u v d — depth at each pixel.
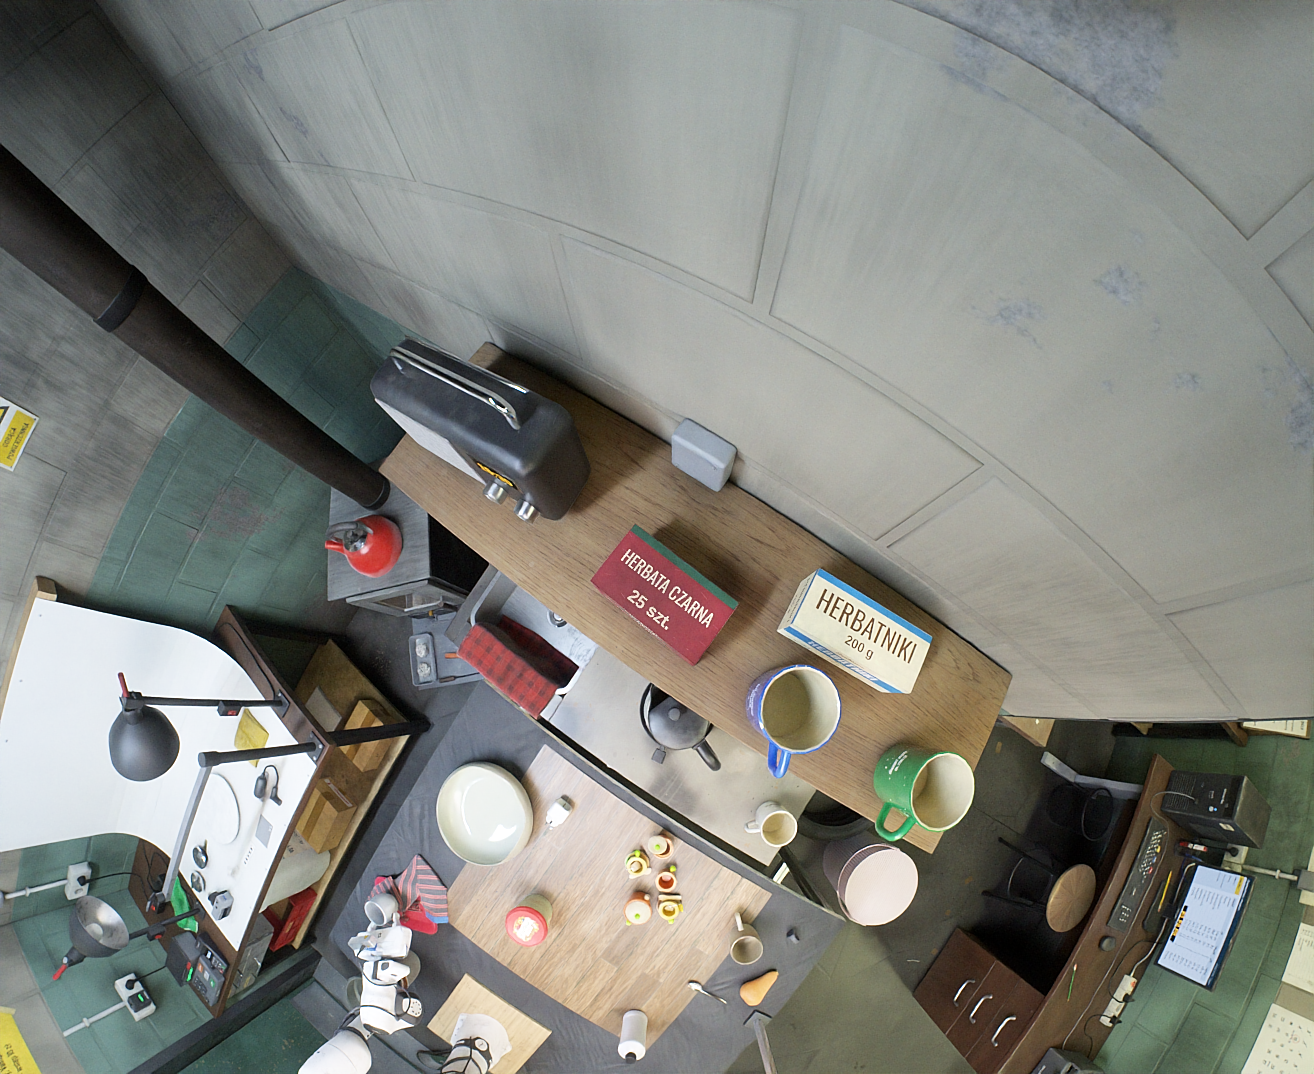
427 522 1.295
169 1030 0.507
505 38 0.161
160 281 0.520
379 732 1.395
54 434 0.405
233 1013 0.782
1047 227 0.129
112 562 0.666
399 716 1.643
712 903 1.015
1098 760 1.777
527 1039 0.868
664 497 0.538
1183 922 0.781
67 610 0.513
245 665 1.094
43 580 0.449
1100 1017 0.817
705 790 0.965
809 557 0.524
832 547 0.537
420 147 0.280
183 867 0.870
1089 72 0.067
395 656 1.858
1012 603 0.379
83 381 0.437
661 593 0.443
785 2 0.105
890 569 0.490
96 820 0.629
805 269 0.234
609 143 0.217
